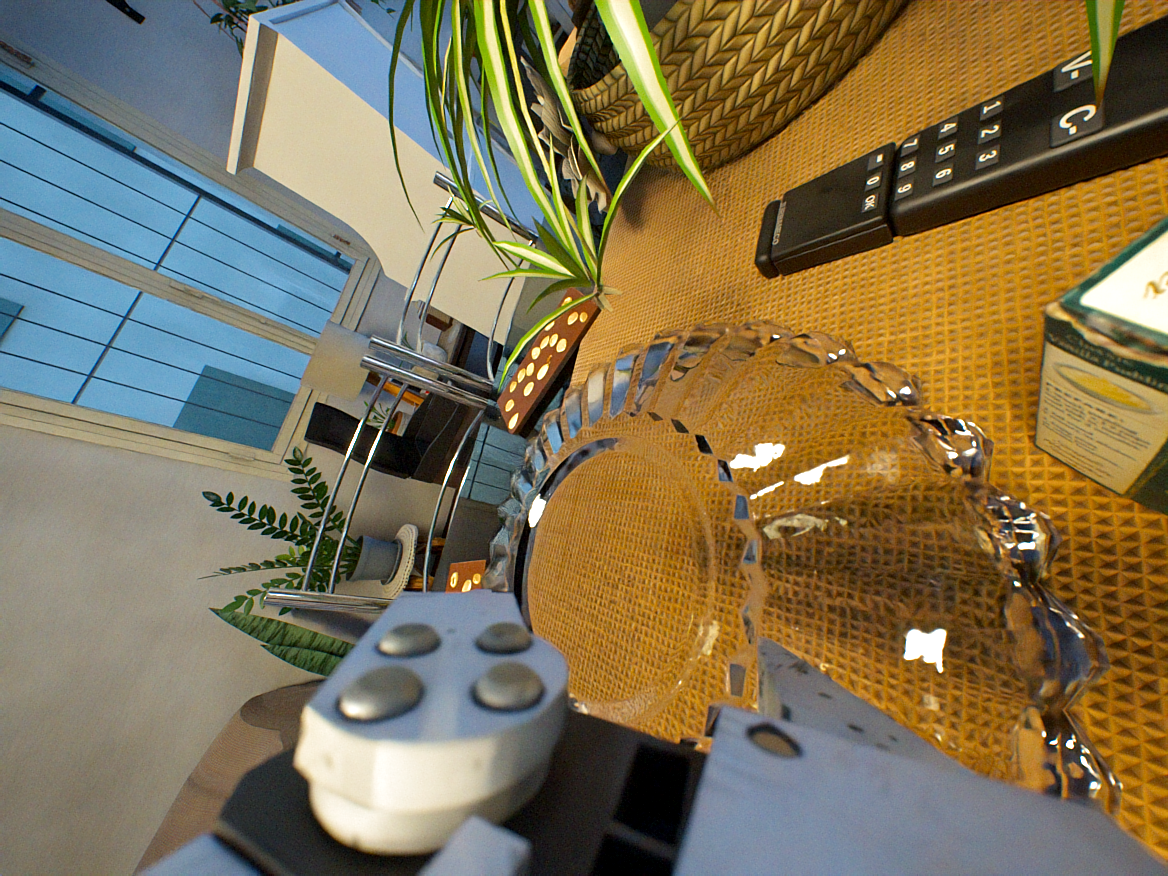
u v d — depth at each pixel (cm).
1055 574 11.0
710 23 19.1
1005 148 13.8
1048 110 13.2
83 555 128.2
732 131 24.5
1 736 115.9
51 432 125.2
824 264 19.7
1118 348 6.2
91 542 129.5
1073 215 13.3
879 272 17.5
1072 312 6.6
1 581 117.8
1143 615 9.8
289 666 161.2
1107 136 12.0
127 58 143.8
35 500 122.9
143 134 143.6
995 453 12.8
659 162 29.6
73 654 125.5
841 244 18.2
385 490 190.8
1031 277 13.5
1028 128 13.5
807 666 7.1
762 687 7.6
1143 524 10.2
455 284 111.4
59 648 123.8
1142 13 13.7
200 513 147.1
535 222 12.9
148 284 141.4
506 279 112.3
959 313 14.7
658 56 20.7
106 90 139.7
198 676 143.6
